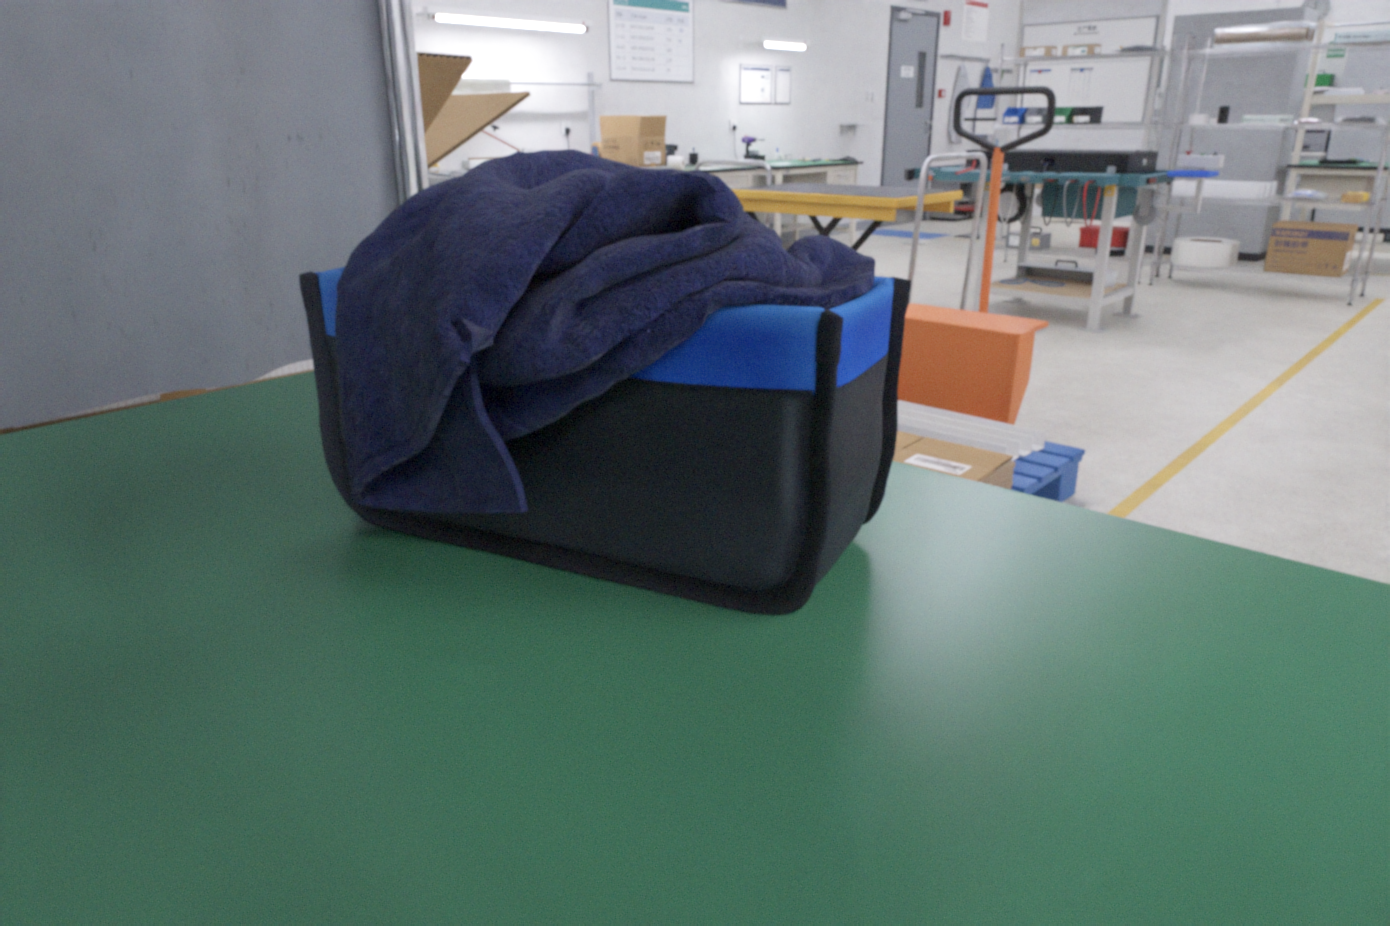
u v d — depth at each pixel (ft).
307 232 2.695
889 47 31.013
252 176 2.507
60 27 2.120
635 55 23.148
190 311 2.430
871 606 1.358
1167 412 12.234
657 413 1.300
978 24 34.939
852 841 0.917
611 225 1.209
